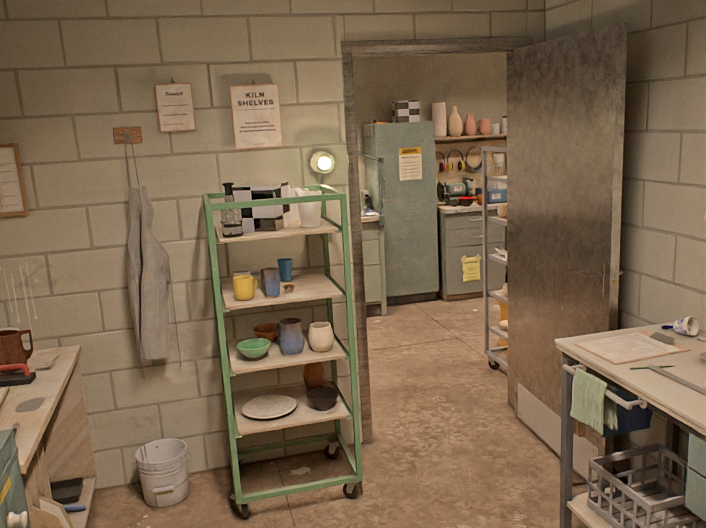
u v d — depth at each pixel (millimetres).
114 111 2900
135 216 2968
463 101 6218
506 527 2749
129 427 3198
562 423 2515
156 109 2941
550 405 3291
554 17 3229
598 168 2677
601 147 2641
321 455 3426
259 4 2961
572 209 2904
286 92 3067
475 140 6327
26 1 2730
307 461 3373
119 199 2978
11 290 2940
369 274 5638
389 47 3132
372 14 3096
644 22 2617
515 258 3517
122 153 2942
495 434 3545
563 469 2545
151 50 2887
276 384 3345
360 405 3485
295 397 3112
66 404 3060
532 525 2753
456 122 6052
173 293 3122
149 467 2980
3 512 1480
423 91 6102
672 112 2520
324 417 2885
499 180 4014
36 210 2901
